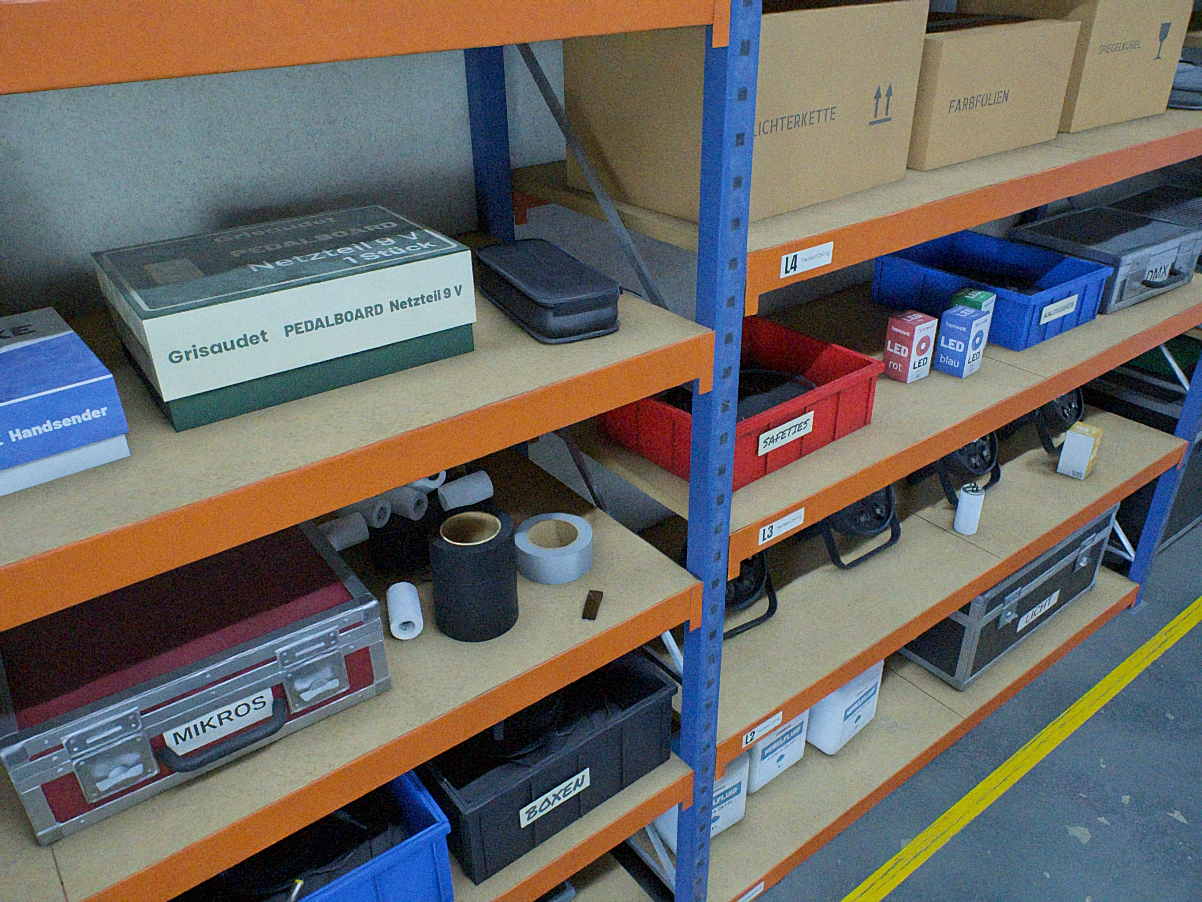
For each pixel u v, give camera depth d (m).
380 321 1.059
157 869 0.994
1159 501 2.630
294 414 1.011
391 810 1.521
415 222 1.183
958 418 1.705
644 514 2.189
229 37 0.730
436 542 1.234
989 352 1.959
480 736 1.562
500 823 1.385
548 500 1.597
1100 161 1.641
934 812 2.183
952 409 1.737
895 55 1.368
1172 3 1.807
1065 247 2.162
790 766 2.181
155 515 0.846
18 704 0.997
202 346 0.954
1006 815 2.173
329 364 1.048
